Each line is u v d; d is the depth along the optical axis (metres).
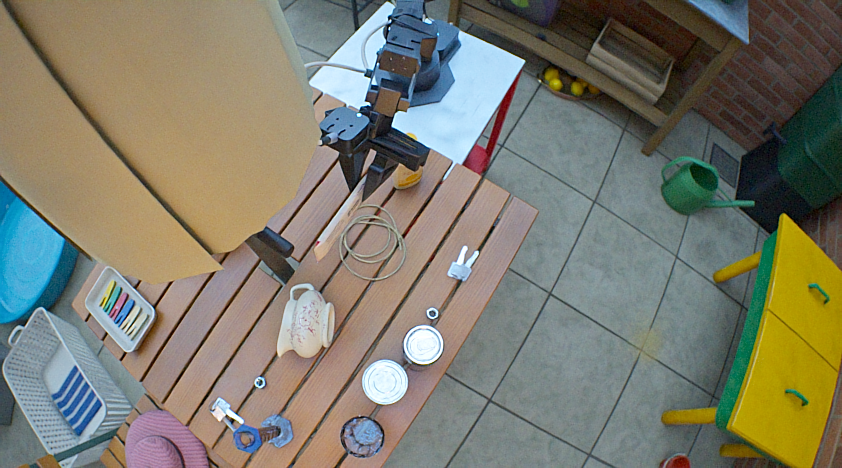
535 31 1.805
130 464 0.938
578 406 1.467
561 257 1.667
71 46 0.160
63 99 0.176
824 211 1.481
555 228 1.709
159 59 0.212
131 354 0.812
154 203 0.280
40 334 1.360
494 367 1.522
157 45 0.205
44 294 1.427
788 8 1.111
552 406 1.469
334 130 0.492
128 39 0.186
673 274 1.644
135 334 0.819
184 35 0.215
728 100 1.742
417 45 0.537
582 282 1.633
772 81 1.451
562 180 1.785
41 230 1.674
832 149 1.111
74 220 0.264
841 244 1.256
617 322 1.576
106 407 1.205
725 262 1.661
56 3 0.137
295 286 0.840
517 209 0.937
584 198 1.758
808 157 1.243
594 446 1.412
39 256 1.626
